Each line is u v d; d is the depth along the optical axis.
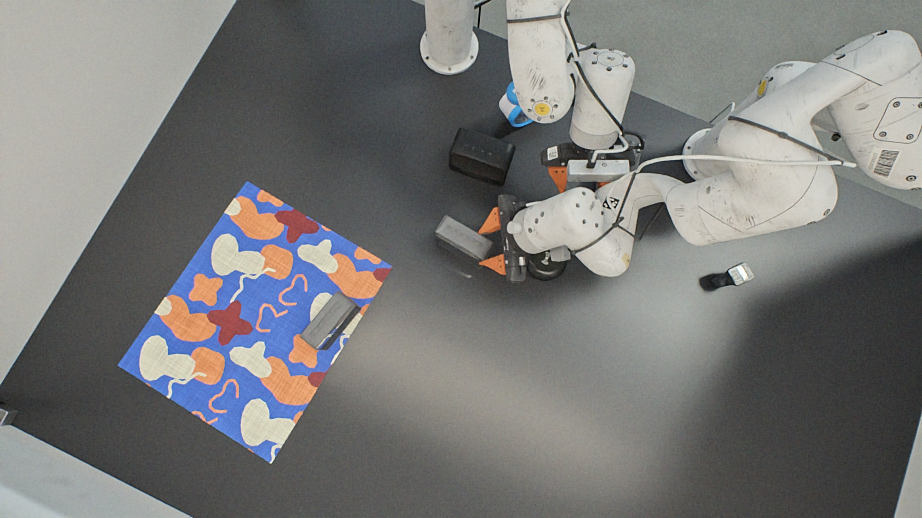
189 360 1.001
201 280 1.031
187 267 1.036
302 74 1.121
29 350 1.005
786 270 1.044
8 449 0.083
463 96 1.113
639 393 0.995
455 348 1.010
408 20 1.147
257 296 1.025
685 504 0.958
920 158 0.534
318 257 1.041
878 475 0.970
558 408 0.989
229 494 0.956
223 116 1.101
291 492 0.958
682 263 1.045
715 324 1.022
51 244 0.963
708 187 0.637
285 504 0.954
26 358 1.002
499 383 0.998
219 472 0.964
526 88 0.705
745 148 0.554
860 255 1.051
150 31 0.968
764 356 1.010
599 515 0.953
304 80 1.118
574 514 0.953
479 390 0.995
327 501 0.955
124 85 0.965
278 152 1.086
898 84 0.513
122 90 0.965
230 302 1.023
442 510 0.953
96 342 1.008
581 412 0.988
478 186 1.074
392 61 1.128
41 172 0.879
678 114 1.108
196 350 1.004
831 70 0.530
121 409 0.984
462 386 0.996
